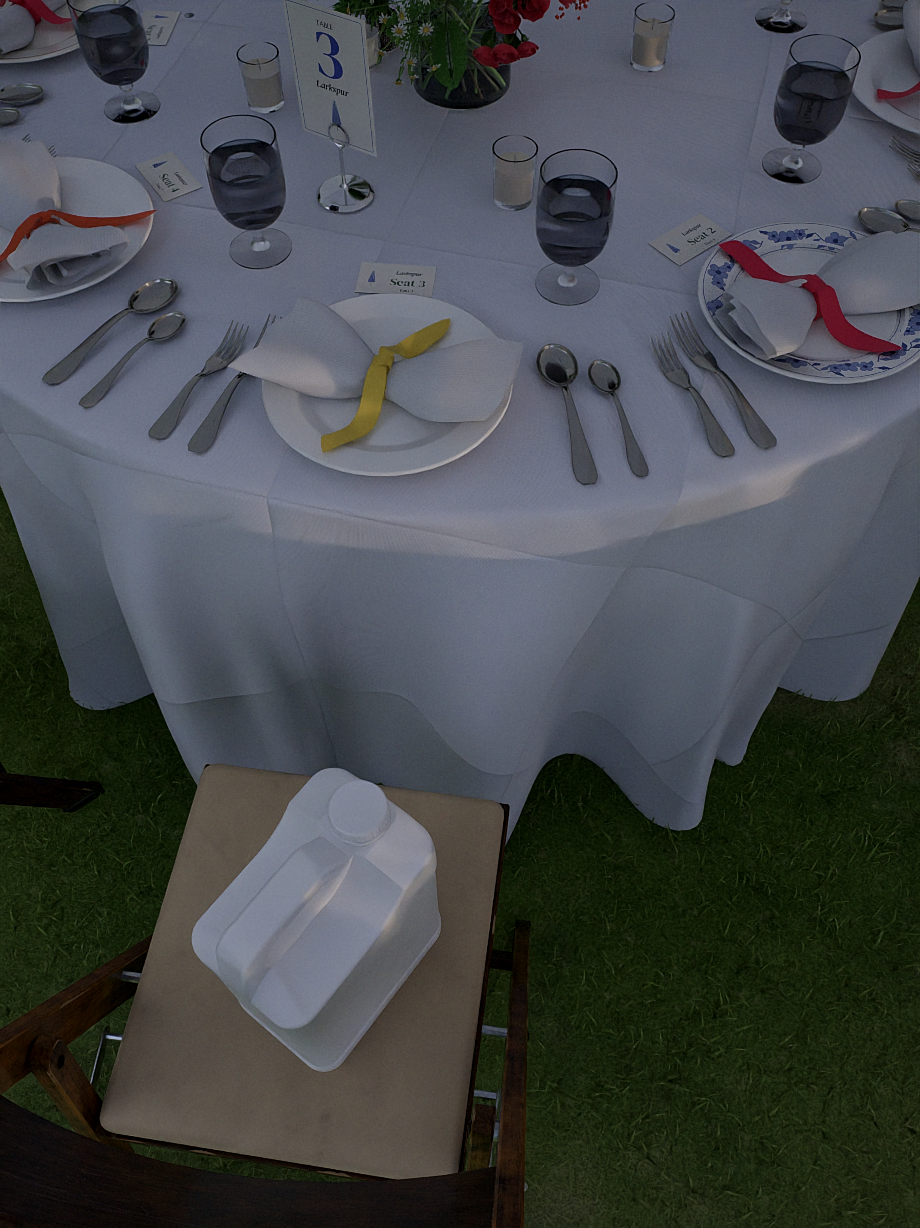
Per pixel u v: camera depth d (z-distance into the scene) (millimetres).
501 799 1352
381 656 1212
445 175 1236
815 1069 1412
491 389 952
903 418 1037
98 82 1342
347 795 812
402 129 1286
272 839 857
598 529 982
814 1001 1440
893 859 1568
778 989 1462
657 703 1348
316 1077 979
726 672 1275
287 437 985
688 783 1487
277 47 1385
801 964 1486
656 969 1483
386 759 1519
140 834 1594
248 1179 747
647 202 1207
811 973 1479
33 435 1103
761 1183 1339
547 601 1037
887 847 1579
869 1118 1379
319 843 805
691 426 1020
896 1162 1351
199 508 1020
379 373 1004
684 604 1137
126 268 1149
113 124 1293
